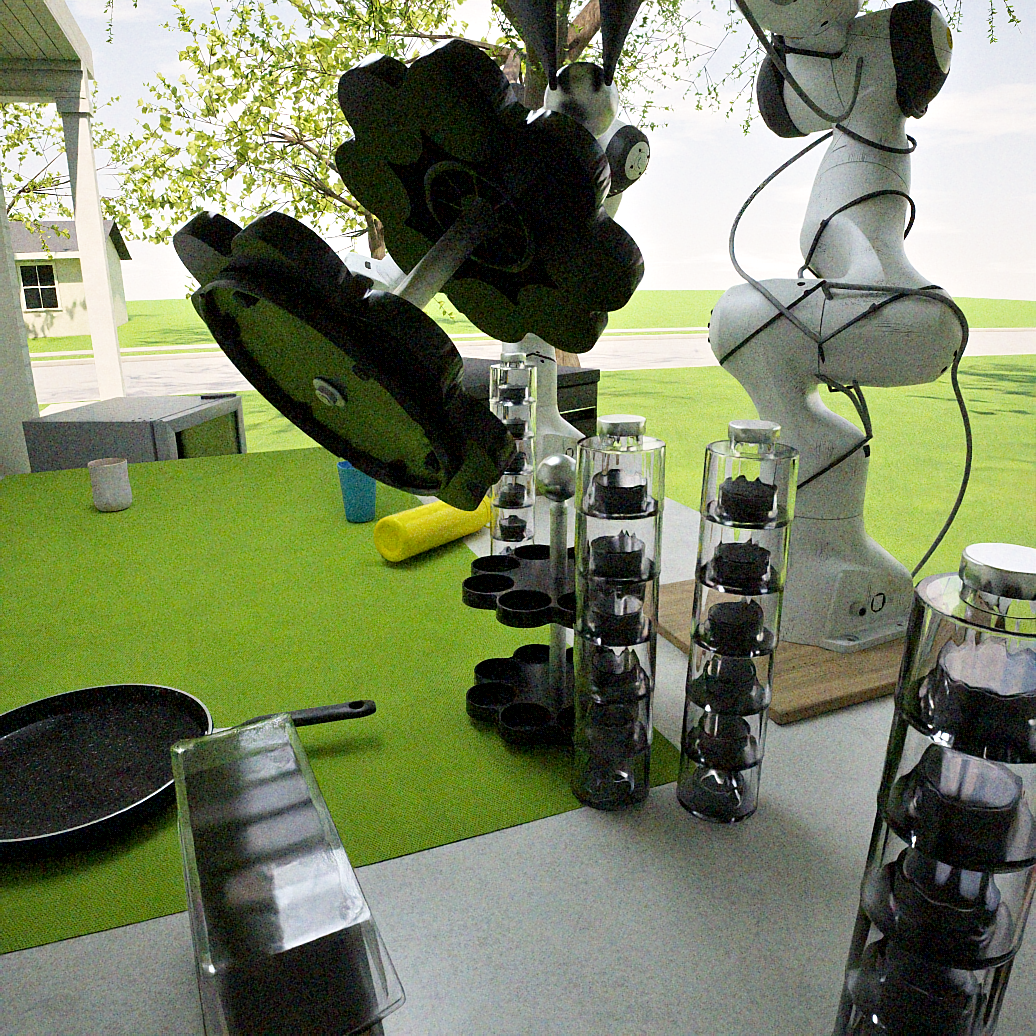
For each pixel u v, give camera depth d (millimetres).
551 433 1580
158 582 1078
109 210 32907
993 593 265
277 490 1553
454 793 630
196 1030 421
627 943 483
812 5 732
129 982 451
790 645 849
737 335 817
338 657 861
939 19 780
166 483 1617
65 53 4163
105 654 866
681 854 560
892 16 786
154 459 2147
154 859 553
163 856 556
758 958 469
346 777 650
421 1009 437
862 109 844
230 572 1114
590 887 530
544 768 662
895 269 761
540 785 639
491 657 859
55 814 585
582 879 537
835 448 801
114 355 4860
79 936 483
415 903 517
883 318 741
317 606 996
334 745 696
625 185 1411
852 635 850
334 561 1156
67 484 1618
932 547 925
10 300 2569
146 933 488
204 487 1581
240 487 1579
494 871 546
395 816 602
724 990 447
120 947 476
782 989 447
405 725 728
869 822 588
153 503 1469
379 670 832
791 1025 423
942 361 742
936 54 783
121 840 571
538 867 549
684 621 913
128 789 616
